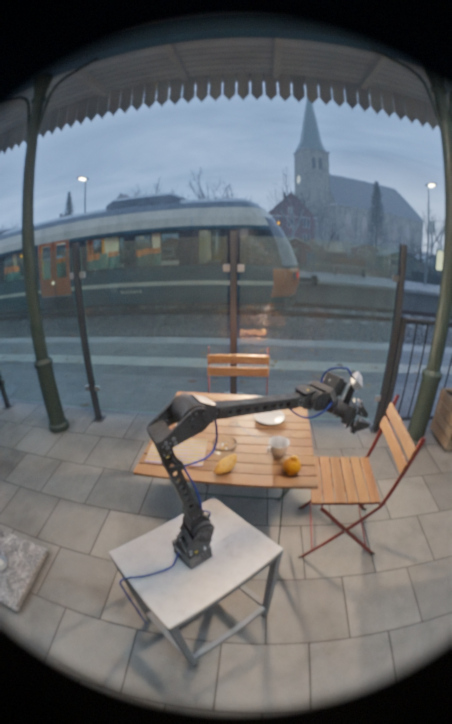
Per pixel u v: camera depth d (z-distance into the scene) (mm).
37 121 1554
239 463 1224
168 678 804
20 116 2245
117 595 1218
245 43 1674
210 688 772
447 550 1359
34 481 1932
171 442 657
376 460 2274
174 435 655
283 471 1176
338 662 863
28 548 1319
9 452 2193
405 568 1322
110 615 1092
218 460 1241
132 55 1706
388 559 1409
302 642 1002
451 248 1772
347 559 1460
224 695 737
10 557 1214
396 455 1295
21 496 1761
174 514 1820
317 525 1727
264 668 879
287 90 2336
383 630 983
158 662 882
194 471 1174
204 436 1394
